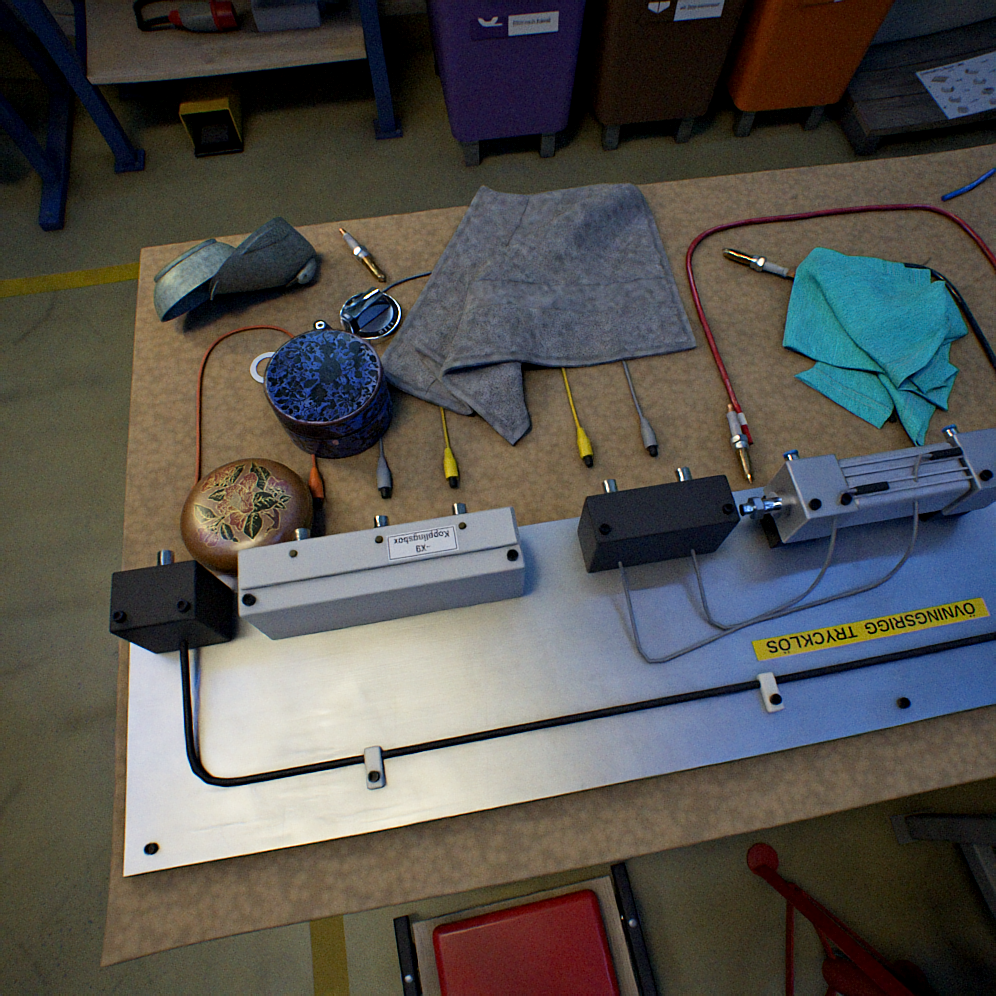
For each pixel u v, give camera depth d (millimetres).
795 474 523
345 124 2081
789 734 518
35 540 1517
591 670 535
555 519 600
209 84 2028
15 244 1870
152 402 643
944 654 544
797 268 700
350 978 1191
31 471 1587
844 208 751
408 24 2166
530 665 536
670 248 730
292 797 495
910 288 692
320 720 517
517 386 630
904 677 537
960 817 1147
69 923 1222
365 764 499
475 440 632
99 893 1239
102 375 1698
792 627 552
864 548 581
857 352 659
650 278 707
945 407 643
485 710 522
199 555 536
